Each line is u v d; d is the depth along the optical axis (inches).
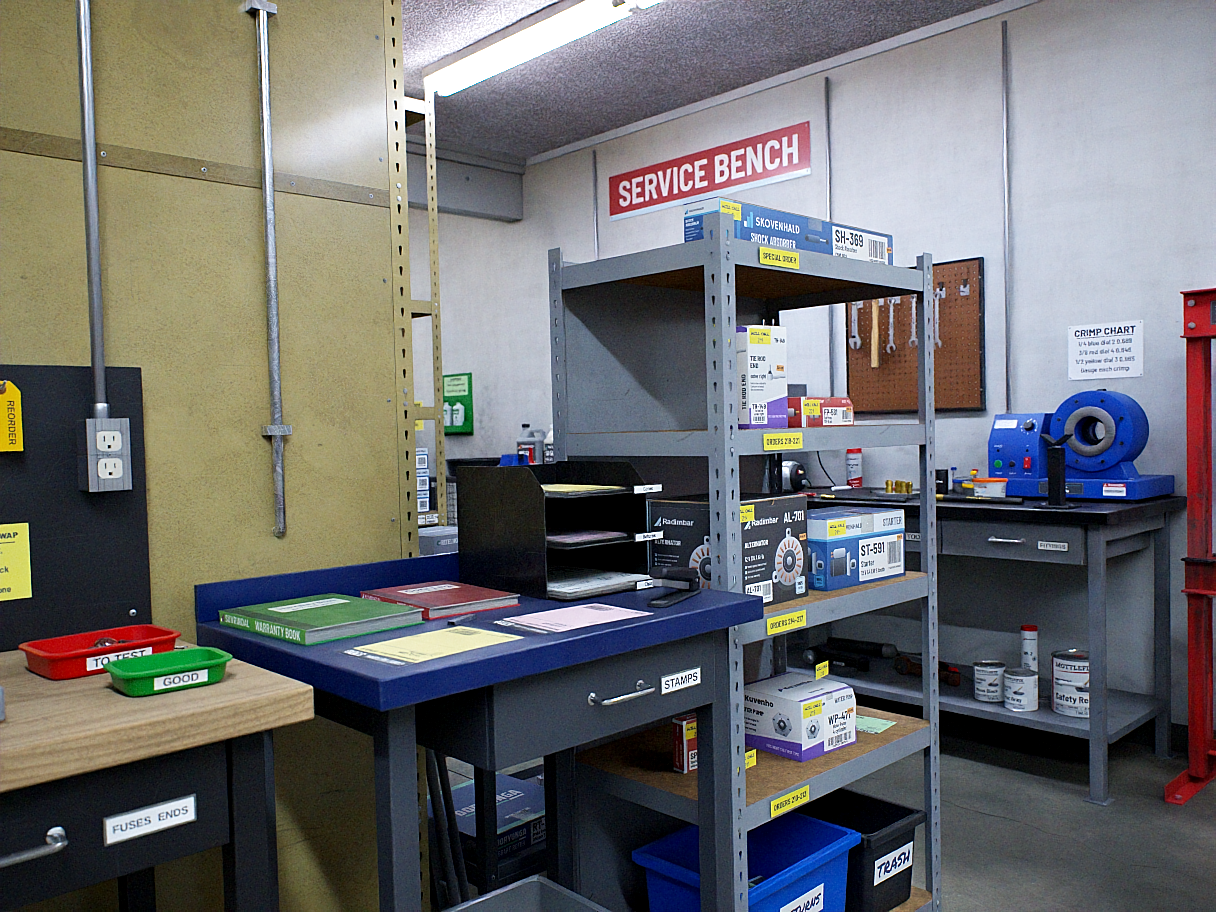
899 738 86.32
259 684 46.67
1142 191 139.78
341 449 70.65
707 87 187.85
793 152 180.89
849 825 95.74
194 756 43.84
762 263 72.36
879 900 86.95
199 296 63.73
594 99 193.07
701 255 70.62
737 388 76.86
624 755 83.61
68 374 57.37
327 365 69.86
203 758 44.12
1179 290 136.97
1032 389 151.98
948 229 160.55
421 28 156.90
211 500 64.35
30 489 56.08
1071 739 146.00
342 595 66.28
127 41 60.63
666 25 158.20
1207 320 123.22
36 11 57.24
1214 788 125.63
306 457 68.83
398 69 73.59
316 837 69.56
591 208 219.77
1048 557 124.24
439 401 144.01
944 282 161.43
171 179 62.48
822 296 97.33
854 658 158.33
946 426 162.24
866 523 85.39
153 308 61.79
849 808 95.77
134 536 59.92
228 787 46.03
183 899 63.32
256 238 66.27
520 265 238.13
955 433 161.18
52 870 40.00
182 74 62.89
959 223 159.18
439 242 261.52
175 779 43.29
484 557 72.52
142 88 61.25
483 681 51.15
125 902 57.08
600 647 56.77
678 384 93.06
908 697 142.72
